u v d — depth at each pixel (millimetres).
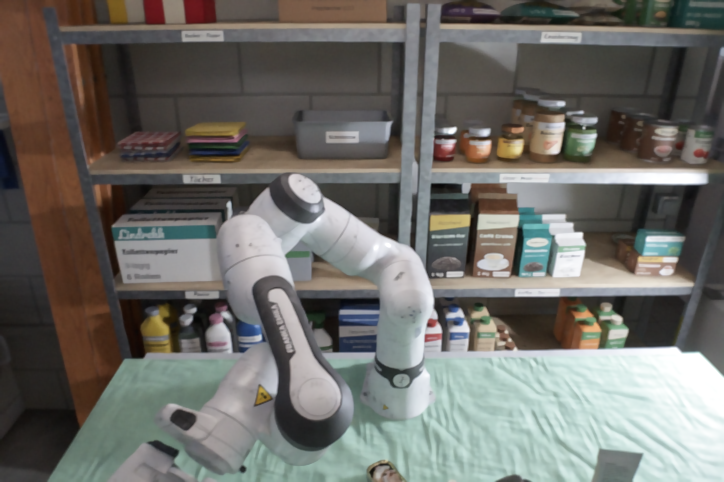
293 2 1381
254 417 675
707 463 1066
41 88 1558
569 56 1800
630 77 1834
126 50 1758
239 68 1801
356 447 1117
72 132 1435
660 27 1408
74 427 2340
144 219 1652
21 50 1518
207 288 1661
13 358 2310
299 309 709
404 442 1131
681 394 1266
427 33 1344
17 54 1521
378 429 1166
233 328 1894
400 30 1344
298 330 683
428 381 1217
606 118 1896
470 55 1795
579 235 1701
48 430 2319
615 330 1826
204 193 1888
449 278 1717
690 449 1102
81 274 1775
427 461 1082
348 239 1014
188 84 1819
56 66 1359
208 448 628
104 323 1843
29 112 1582
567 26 1345
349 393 644
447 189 1737
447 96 1855
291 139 1841
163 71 1798
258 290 723
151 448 679
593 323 1826
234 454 641
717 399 1247
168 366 1370
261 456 1093
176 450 670
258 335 1821
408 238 1594
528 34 1352
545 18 1393
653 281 1697
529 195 2020
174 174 1498
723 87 3054
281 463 1076
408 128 1450
